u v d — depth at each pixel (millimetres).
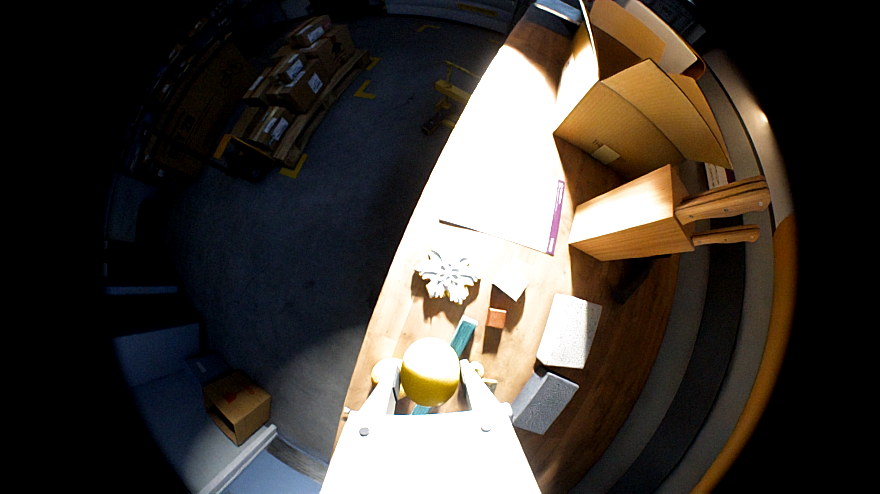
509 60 375
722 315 181
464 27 1391
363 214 1223
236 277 1129
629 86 159
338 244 1203
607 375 343
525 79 372
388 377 154
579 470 325
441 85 936
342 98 1261
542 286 344
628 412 342
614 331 349
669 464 117
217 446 420
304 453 1041
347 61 1137
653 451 186
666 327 368
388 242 1223
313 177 1215
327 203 1212
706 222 291
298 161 1213
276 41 1268
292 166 1188
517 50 380
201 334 997
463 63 1343
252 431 785
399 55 1317
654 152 250
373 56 1304
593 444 332
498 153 353
